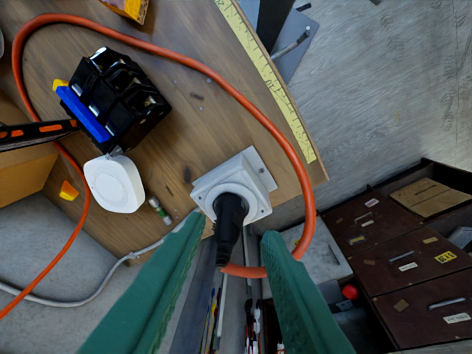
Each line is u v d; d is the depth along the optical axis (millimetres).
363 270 664
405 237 645
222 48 142
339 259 783
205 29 135
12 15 130
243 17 127
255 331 608
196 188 179
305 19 647
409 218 693
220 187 160
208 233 269
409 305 468
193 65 146
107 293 303
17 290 188
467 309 371
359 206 956
